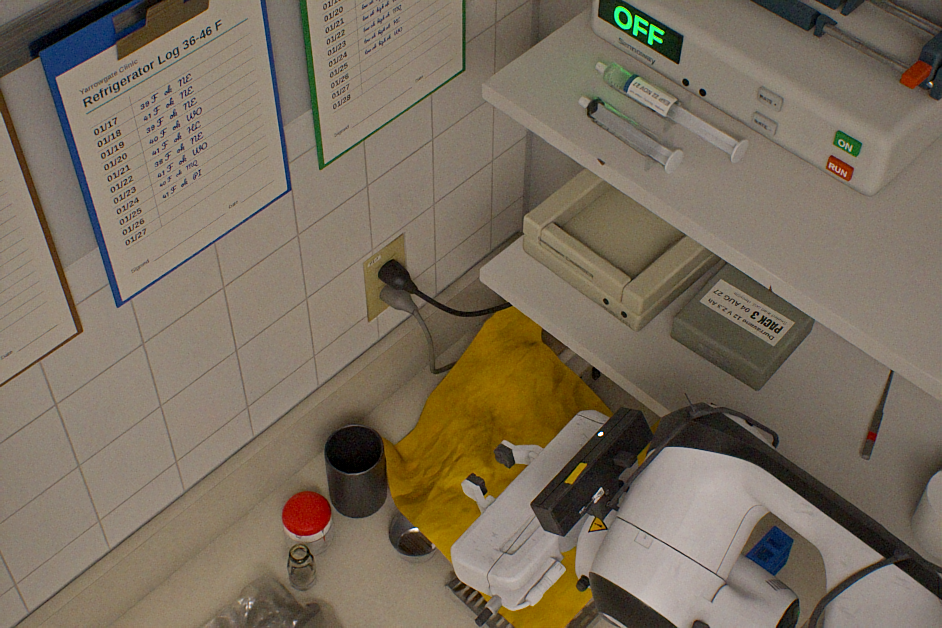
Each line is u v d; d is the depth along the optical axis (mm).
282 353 1650
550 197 1494
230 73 1300
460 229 1805
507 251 1518
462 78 1615
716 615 1031
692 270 1462
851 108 1171
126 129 1240
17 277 1242
